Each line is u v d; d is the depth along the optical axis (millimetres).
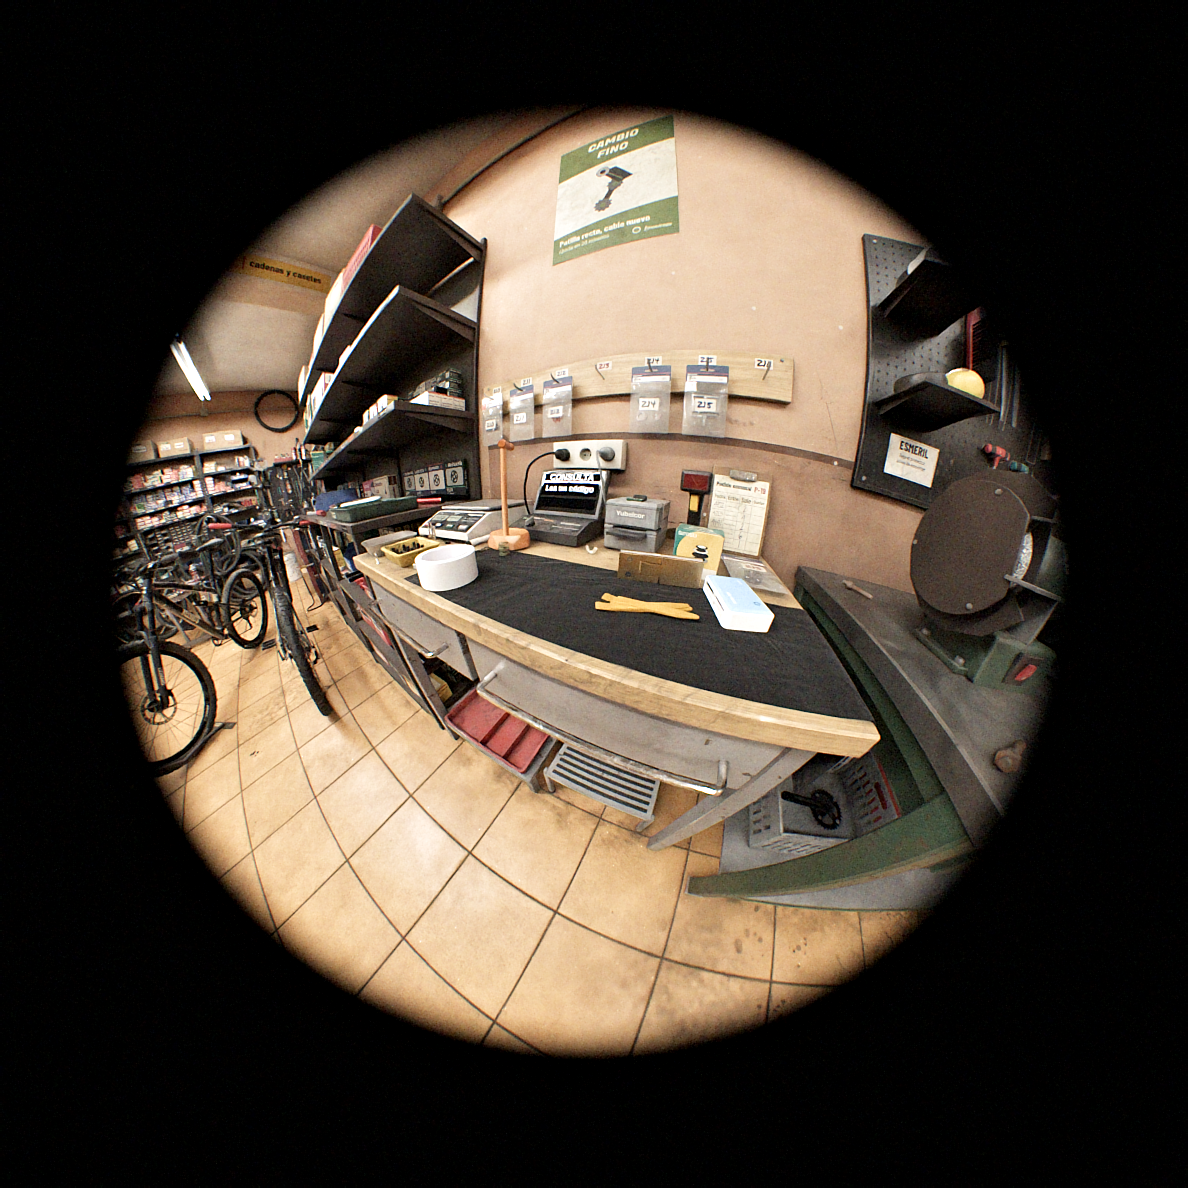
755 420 444
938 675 129
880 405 268
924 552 176
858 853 98
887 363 217
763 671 189
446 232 302
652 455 592
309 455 2218
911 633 212
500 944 238
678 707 175
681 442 546
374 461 1254
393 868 347
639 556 357
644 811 501
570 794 702
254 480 1464
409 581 345
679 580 356
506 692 322
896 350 191
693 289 349
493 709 872
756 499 502
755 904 294
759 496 497
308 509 1253
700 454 538
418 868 375
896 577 384
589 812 642
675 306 389
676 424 532
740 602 260
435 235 310
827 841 239
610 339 492
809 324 277
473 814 587
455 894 338
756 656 209
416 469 1011
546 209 312
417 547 477
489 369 669
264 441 1536
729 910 300
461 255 428
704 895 327
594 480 607
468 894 347
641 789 564
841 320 234
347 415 1070
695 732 194
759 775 205
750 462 490
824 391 335
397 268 391
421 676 676
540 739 770
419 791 613
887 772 151
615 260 368
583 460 644
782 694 161
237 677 696
